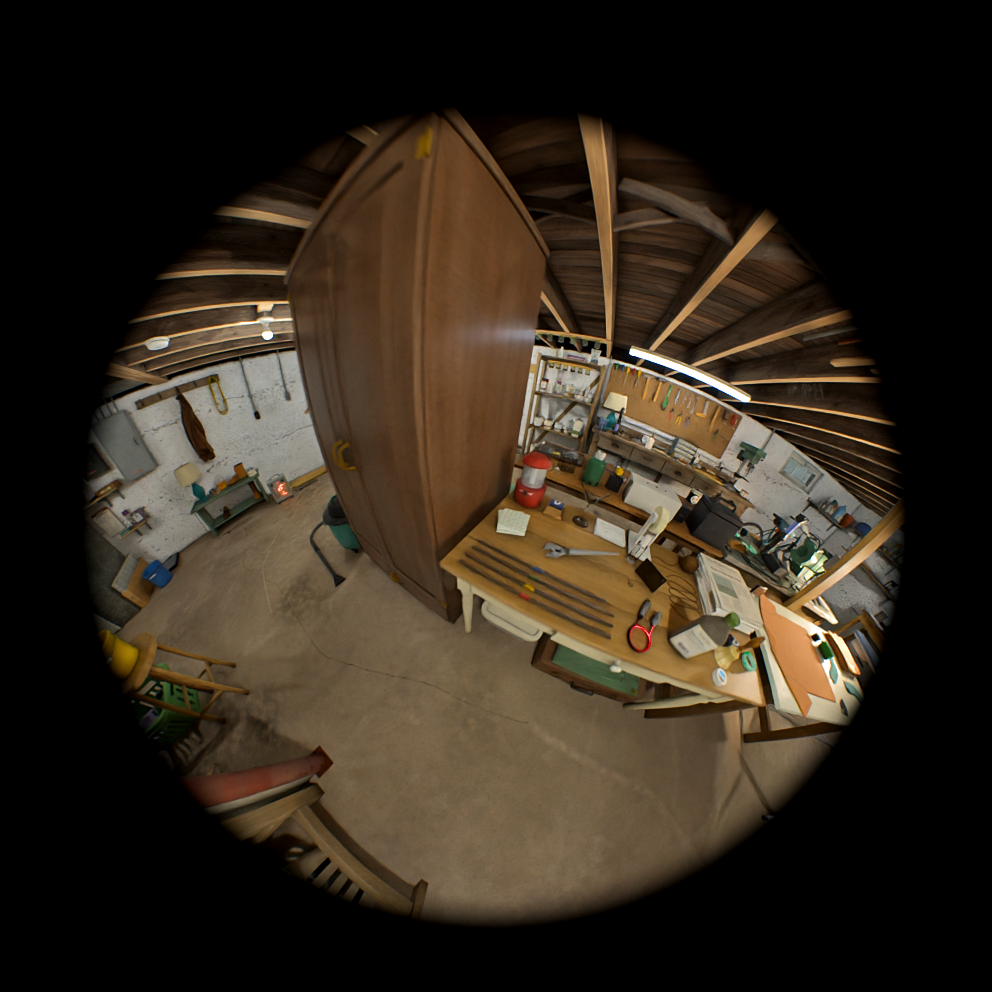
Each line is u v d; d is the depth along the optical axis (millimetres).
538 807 350
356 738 504
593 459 799
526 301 396
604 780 415
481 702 768
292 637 784
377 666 824
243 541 1195
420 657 917
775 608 365
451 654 959
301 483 2076
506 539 655
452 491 544
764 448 1144
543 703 772
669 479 2213
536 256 304
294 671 643
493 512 760
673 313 521
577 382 2253
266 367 1161
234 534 1220
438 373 314
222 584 810
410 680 807
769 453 1130
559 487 945
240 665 507
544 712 733
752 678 221
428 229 118
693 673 293
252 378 1081
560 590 505
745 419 1195
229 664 451
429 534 539
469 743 597
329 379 416
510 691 823
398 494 519
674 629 404
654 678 377
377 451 465
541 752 568
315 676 671
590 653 462
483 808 349
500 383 508
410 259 147
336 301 241
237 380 940
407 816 275
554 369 2301
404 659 890
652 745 501
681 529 680
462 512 648
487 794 404
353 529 1144
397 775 419
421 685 797
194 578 702
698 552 671
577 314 1194
